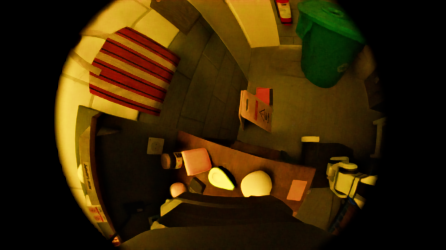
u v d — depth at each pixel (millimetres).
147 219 308
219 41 705
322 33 293
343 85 615
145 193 342
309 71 789
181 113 549
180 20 327
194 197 69
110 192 183
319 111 805
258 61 1353
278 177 241
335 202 383
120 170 252
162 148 434
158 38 328
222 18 724
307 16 283
